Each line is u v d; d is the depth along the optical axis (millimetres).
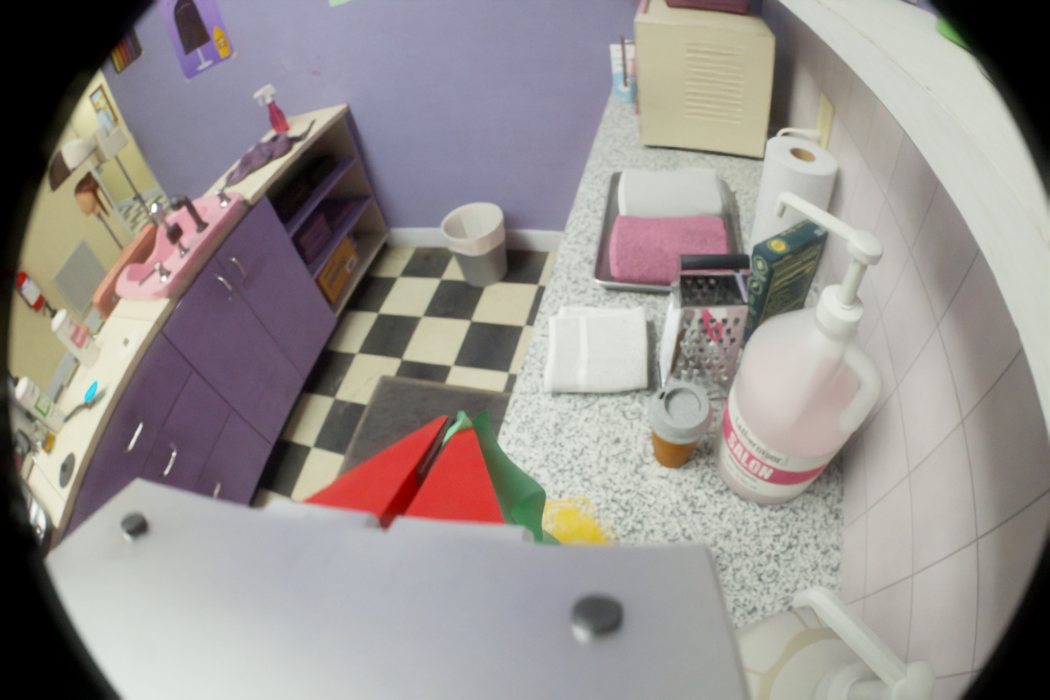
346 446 1758
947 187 77
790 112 924
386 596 54
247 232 1412
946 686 192
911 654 265
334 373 1983
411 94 1682
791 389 409
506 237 2233
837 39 134
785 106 966
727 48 797
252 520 66
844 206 623
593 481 620
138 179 3951
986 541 215
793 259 576
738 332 550
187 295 1196
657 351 726
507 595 55
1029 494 175
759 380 438
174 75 1596
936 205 335
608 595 55
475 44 1456
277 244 1577
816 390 398
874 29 115
